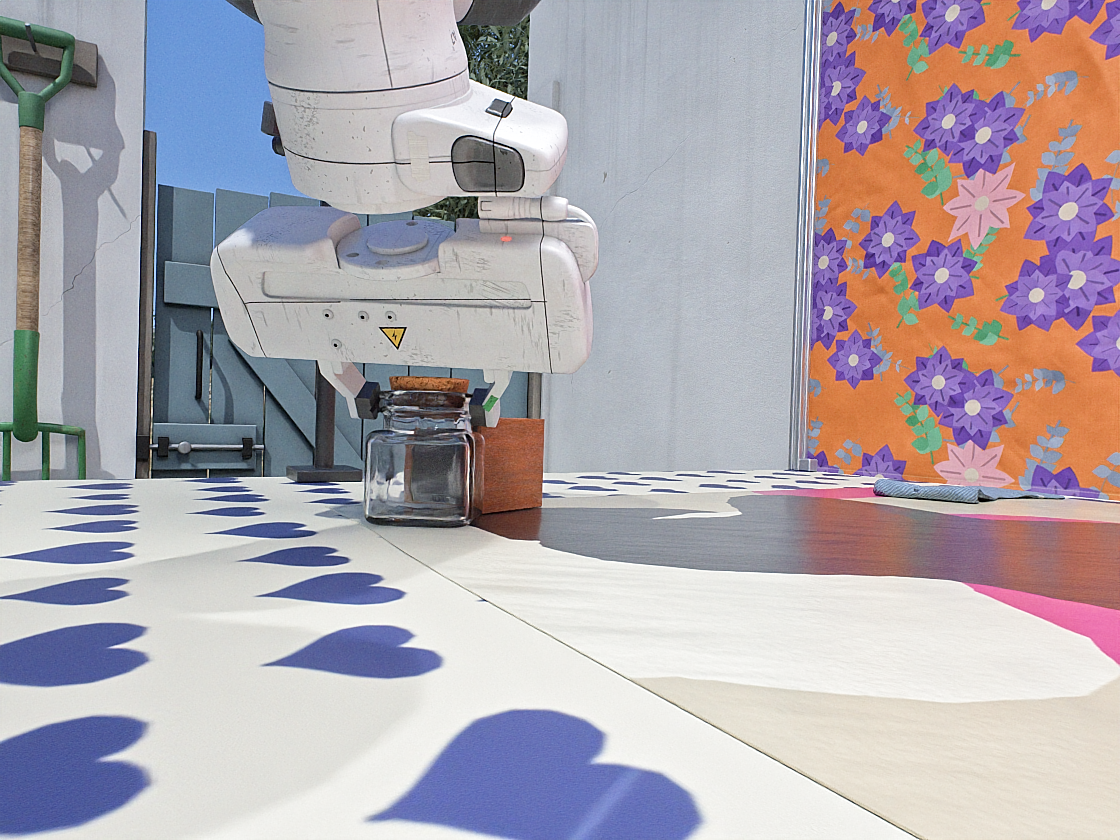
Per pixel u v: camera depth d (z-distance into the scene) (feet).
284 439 5.657
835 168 3.458
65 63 4.661
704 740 0.506
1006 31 2.794
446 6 1.004
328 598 0.858
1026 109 2.724
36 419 4.629
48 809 0.398
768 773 0.461
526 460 1.711
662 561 1.129
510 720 0.529
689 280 4.889
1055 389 2.617
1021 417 2.714
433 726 0.515
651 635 0.739
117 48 4.971
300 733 0.498
